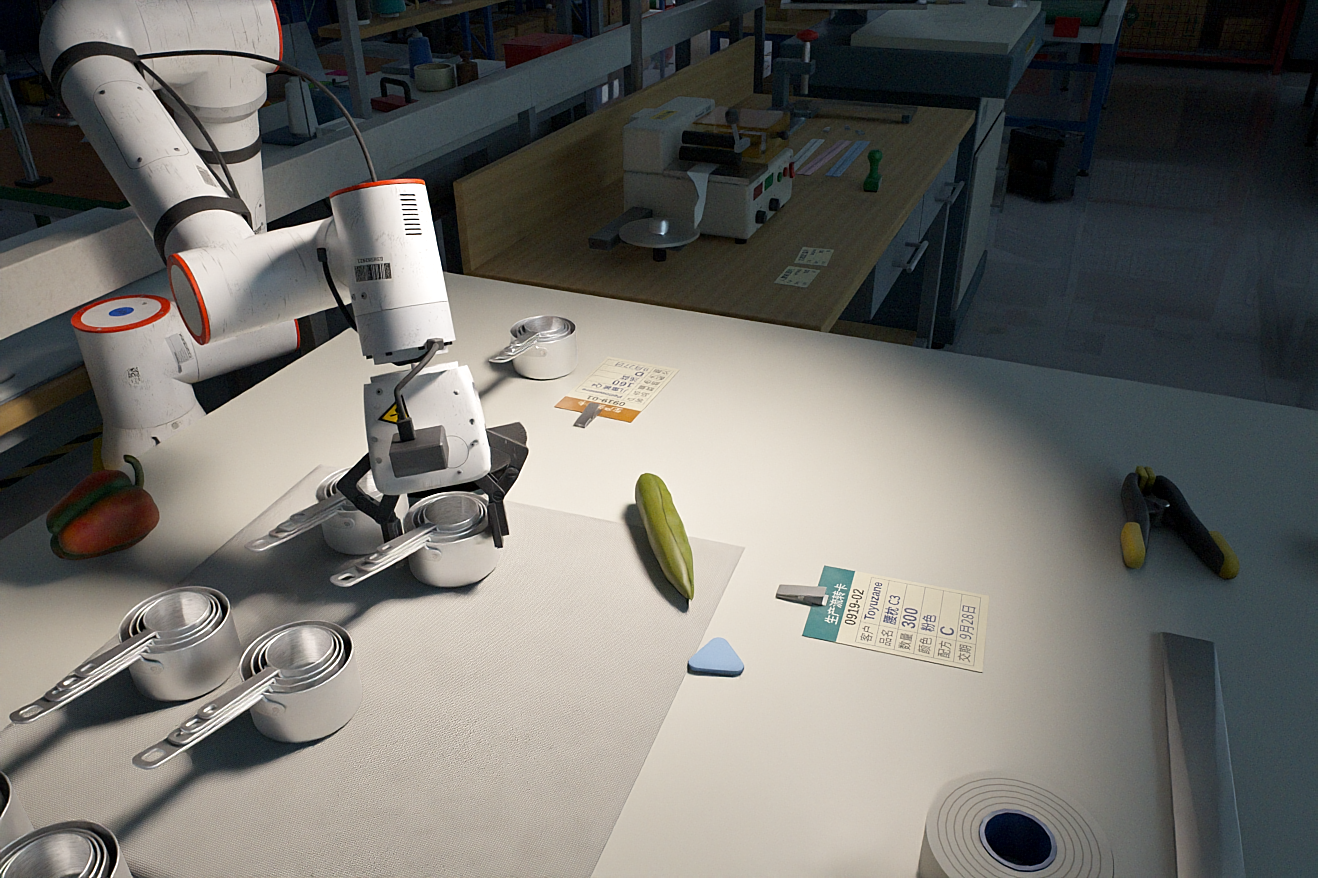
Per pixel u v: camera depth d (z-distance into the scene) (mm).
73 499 939
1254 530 982
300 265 897
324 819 708
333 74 3629
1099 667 826
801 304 1593
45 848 635
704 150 1817
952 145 2399
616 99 6436
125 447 1352
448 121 1972
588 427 1173
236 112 1166
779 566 946
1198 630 862
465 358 1332
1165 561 943
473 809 713
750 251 1797
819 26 3165
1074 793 719
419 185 861
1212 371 3123
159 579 944
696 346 1352
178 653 783
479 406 897
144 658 781
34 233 1903
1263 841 683
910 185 2113
